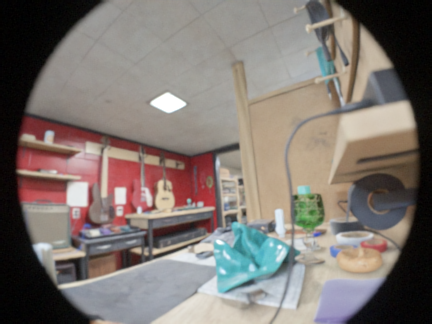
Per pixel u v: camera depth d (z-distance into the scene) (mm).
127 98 1625
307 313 191
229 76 1452
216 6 855
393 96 103
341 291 209
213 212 3337
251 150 1141
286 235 660
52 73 1121
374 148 128
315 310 193
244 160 1158
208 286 290
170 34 1010
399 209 244
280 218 642
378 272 245
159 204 2765
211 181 3419
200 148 3364
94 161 2162
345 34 424
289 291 247
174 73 1365
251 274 264
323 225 772
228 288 251
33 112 1549
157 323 194
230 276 319
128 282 317
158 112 1944
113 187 2328
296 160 990
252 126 1167
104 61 1142
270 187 1050
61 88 1322
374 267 254
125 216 2385
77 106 1630
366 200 276
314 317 176
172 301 249
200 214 2962
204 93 1666
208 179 3502
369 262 259
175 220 2472
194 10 869
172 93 1614
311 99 984
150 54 1148
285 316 193
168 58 1204
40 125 1658
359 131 102
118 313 208
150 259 2023
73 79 1253
